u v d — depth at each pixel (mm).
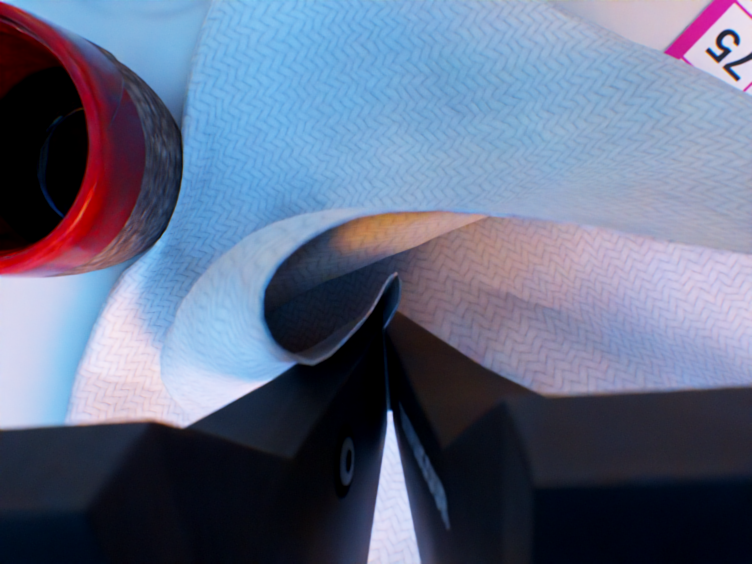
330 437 58
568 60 151
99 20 181
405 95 164
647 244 168
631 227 73
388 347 83
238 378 92
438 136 164
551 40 153
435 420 51
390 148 165
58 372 192
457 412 53
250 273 59
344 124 166
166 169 148
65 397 193
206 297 77
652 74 139
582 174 131
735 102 126
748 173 108
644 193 103
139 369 182
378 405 84
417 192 161
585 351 144
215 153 164
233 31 151
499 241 157
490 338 138
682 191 103
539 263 159
